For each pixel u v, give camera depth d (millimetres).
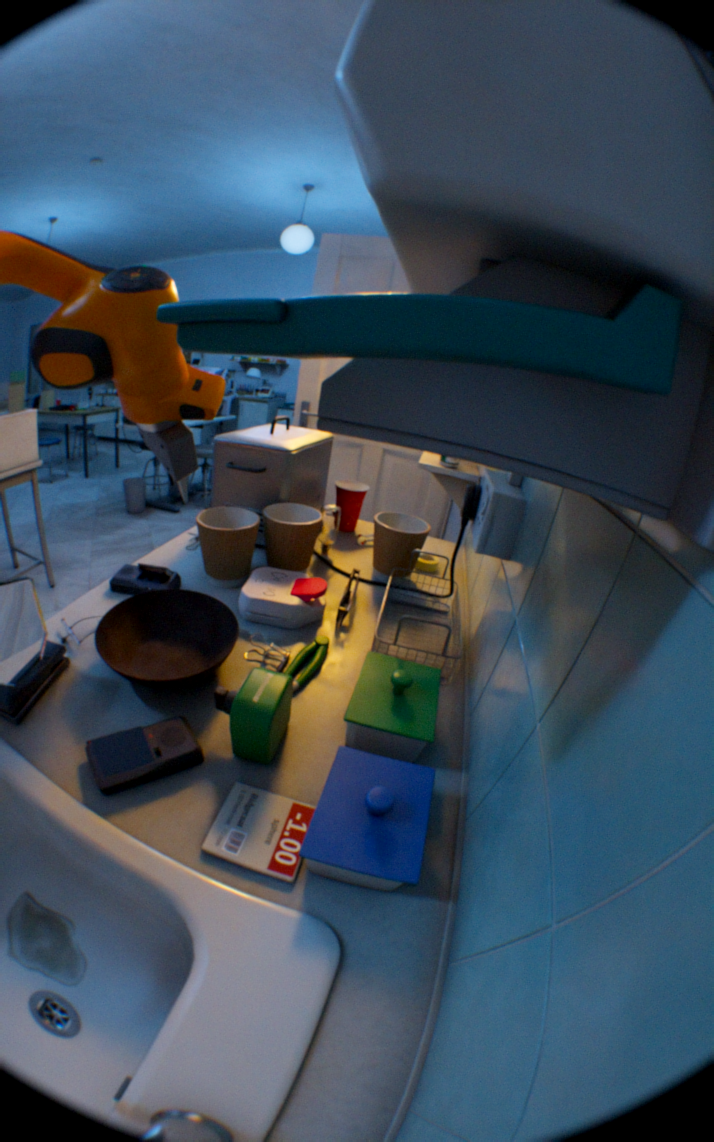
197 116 1100
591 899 96
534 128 56
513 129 58
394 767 304
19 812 238
